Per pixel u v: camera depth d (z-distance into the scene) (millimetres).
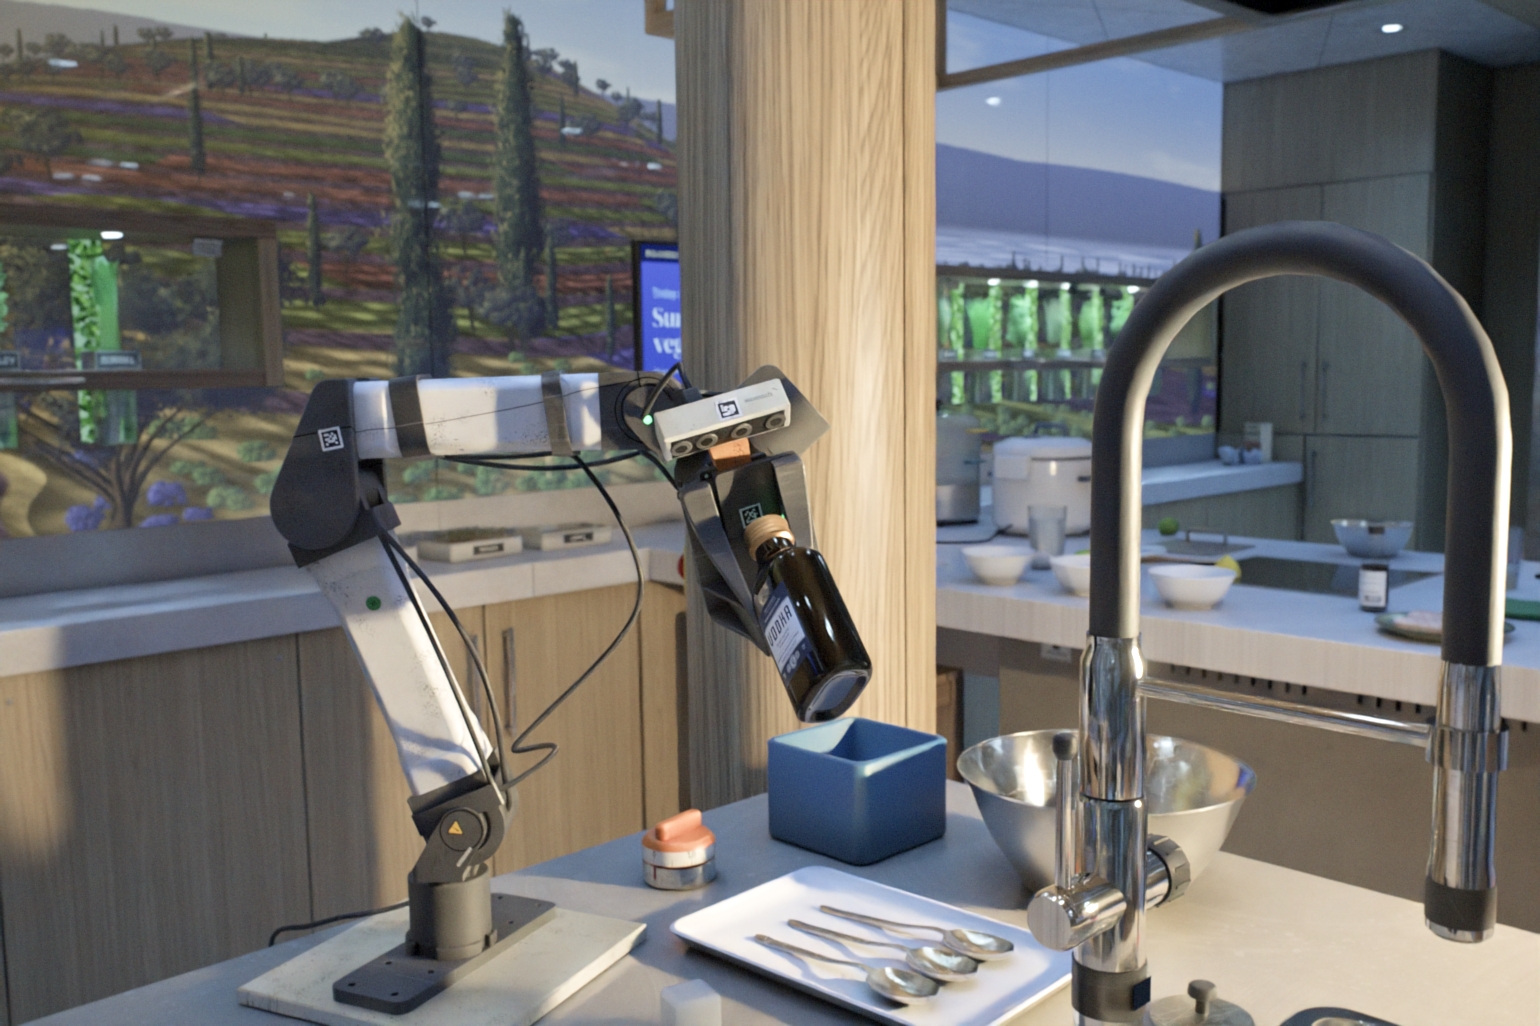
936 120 4744
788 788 1349
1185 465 5916
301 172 3186
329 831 2916
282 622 2796
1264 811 2618
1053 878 1167
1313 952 1095
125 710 2607
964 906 1197
